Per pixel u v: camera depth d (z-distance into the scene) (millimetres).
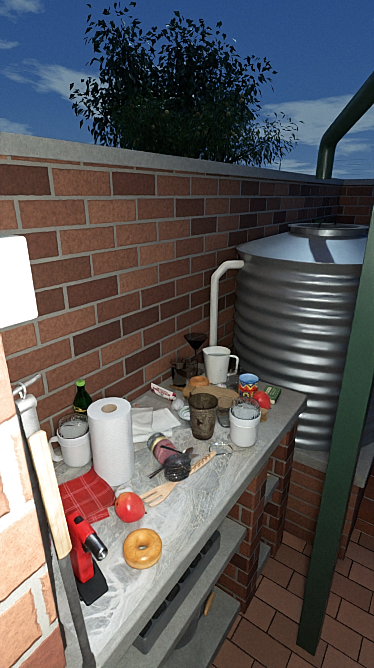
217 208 1769
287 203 2475
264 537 1832
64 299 1150
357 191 3412
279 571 1766
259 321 1708
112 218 1241
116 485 1079
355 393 1026
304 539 1917
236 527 1414
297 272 1525
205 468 1148
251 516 1380
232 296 2097
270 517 1768
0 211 932
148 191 1356
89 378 1310
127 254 1335
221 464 1165
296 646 1472
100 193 1178
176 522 958
